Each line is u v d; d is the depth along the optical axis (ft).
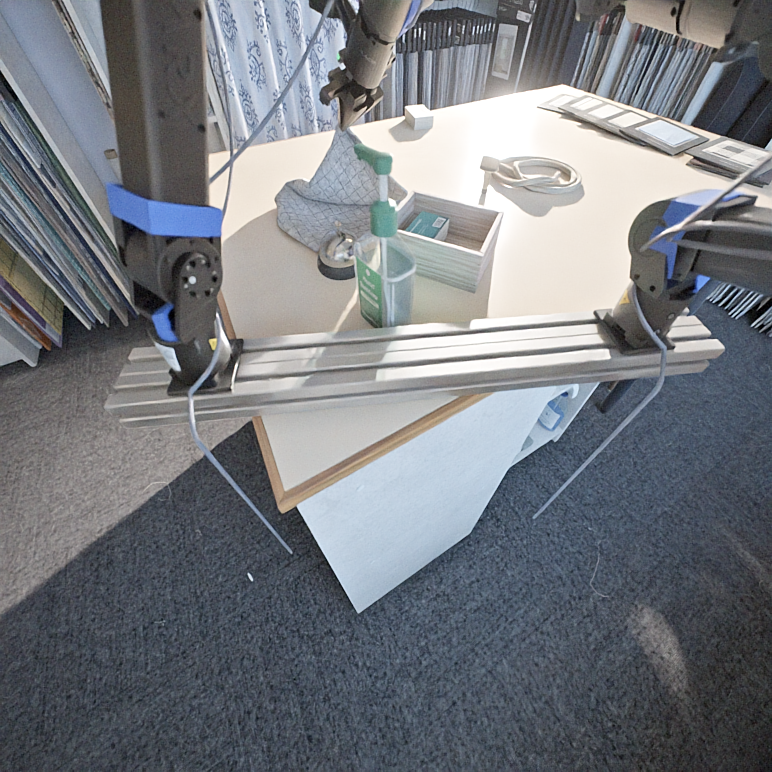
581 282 1.741
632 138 2.937
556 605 3.431
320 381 1.175
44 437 4.574
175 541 3.788
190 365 1.061
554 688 3.051
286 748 2.821
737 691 3.041
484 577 3.581
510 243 1.963
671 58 5.722
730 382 5.169
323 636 3.275
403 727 2.898
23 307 4.859
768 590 3.515
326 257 1.697
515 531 3.860
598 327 1.342
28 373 5.245
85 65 3.792
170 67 0.720
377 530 1.836
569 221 2.118
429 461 1.551
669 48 5.659
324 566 3.640
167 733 2.873
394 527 1.979
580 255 1.890
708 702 2.997
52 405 4.887
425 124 3.119
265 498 4.081
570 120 3.305
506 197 2.314
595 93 6.856
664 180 2.483
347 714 2.946
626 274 1.784
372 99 1.624
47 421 4.725
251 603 3.436
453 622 3.344
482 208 1.806
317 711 2.957
